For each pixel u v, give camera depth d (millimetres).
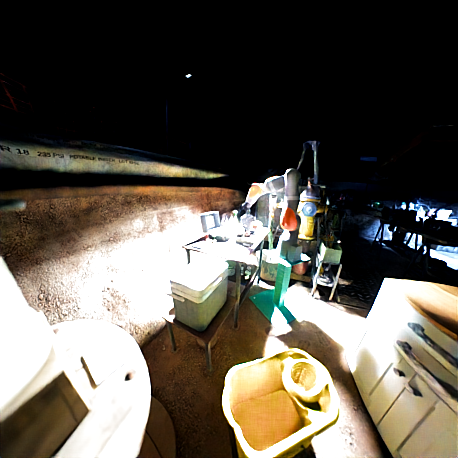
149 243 1649
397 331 583
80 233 1015
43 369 234
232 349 1096
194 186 2268
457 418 407
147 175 1866
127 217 1378
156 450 519
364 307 1447
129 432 259
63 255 894
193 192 2269
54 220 863
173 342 1026
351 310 1434
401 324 570
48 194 803
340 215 4278
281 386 773
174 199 1949
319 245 1911
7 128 947
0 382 191
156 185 1658
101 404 295
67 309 826
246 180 4716
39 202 771
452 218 3036
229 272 1686
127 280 1280
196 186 2315
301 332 1234
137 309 1173
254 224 1879
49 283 791
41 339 246
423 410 462
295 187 1213
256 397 742
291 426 600
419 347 478
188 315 855
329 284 1622
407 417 500
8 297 207
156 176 2001
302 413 621
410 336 516
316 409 440
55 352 263
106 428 263
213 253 1180
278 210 3061
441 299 546
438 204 4553
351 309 1448
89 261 1074
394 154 5011
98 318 982
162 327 1256
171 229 1963
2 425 195
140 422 273
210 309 895
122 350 448
